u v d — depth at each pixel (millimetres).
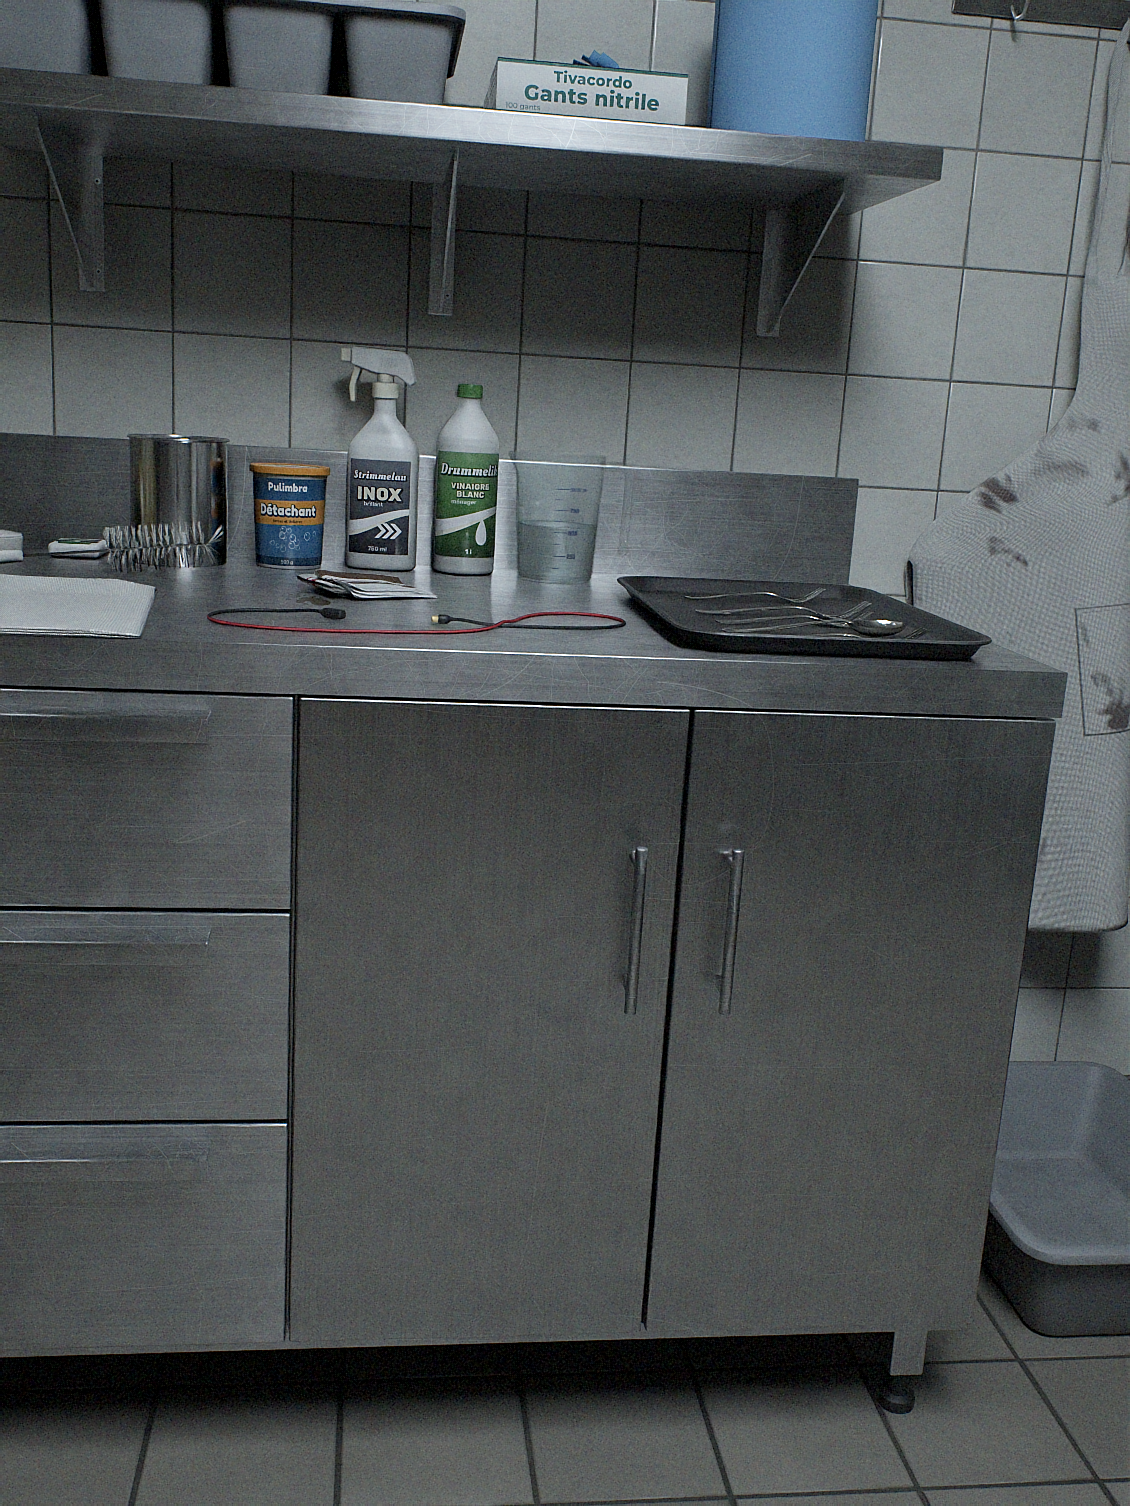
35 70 1511
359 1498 1497
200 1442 1562
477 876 1401
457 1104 1456
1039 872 2130
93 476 1925
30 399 1904
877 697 1406
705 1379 1713
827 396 2034
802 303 2000
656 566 2049
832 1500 1533
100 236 1865
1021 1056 2325
